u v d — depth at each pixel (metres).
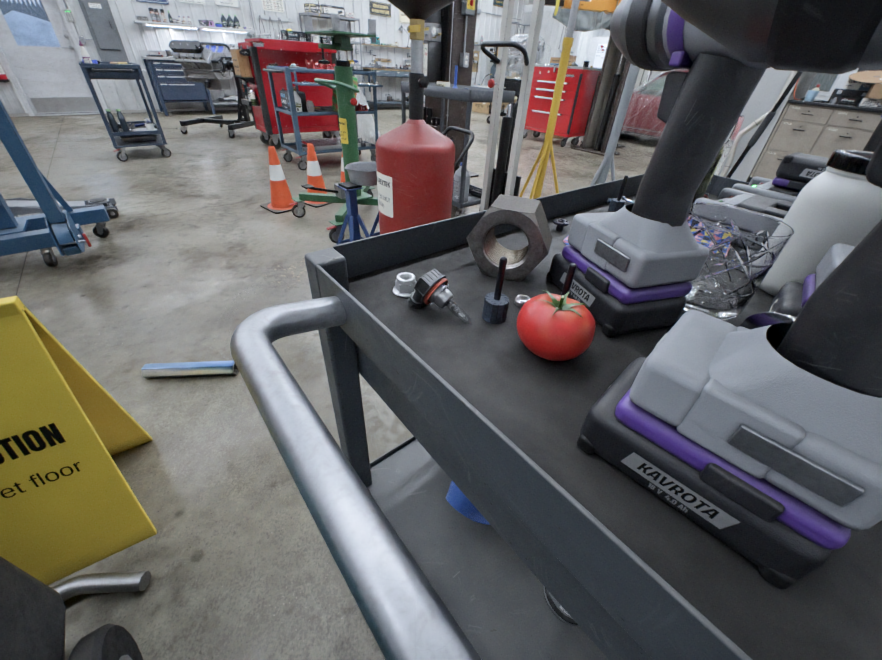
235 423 1.181
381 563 0.128
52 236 1.733
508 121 1.988
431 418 0.231
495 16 10.610
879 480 0.122
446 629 0.115
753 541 0.159
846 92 3.875
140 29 6.273
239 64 4.057
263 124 4.493
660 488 0.184
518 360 0.279
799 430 0.135
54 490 0.751
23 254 2.025
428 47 3.254
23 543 0.744
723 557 0.169
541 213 0.366
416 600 0.120
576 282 0.339
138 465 1.039
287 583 0.828
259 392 0.194
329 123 4.876
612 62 5.417
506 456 0.177
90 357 1.386
